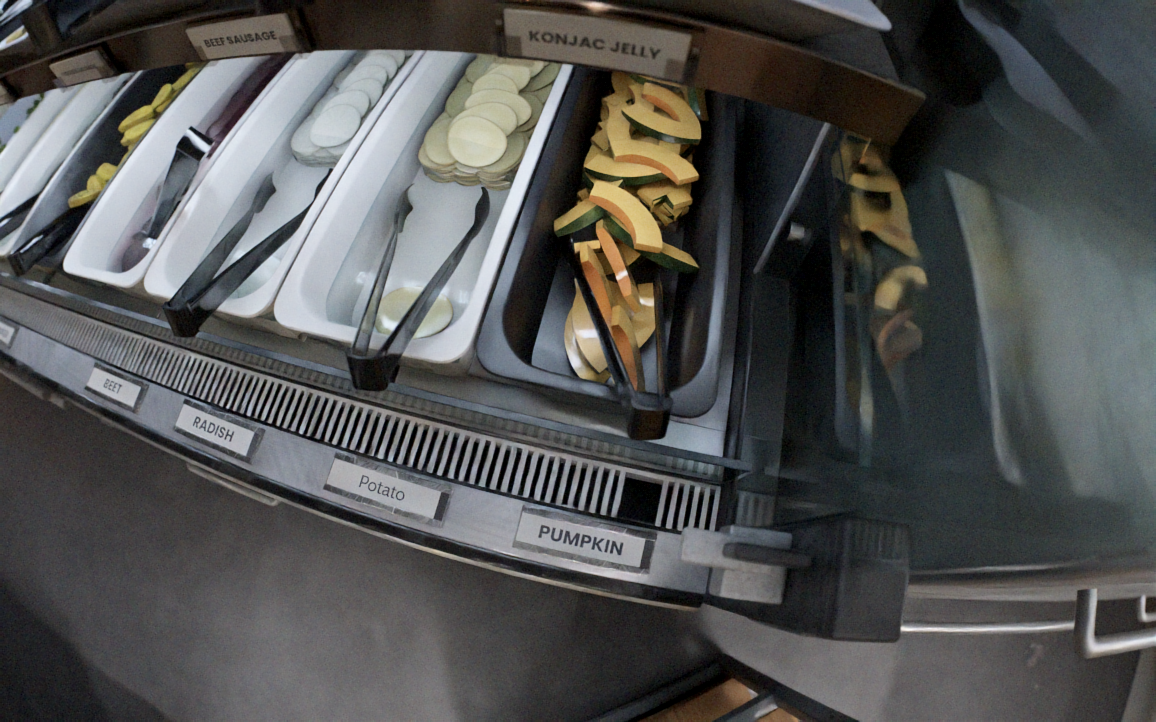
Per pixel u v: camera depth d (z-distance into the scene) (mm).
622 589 344
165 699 675
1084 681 634
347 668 738
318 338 433
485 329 326
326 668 736
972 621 741
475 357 427
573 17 174
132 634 720
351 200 386
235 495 852
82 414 903
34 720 584
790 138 361
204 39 199
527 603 795
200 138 313
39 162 458
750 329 406
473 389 416
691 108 462
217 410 392
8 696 591
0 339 415
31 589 721
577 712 720
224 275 325
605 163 424
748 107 541
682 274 444
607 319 400
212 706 683
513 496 376
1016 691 661
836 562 181
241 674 716
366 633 766
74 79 224
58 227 369
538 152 388
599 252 464
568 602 796
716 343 324
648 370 419
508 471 382
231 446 376
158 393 397
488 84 478
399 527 360
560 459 393
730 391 416
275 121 449
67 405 556
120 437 886
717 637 768
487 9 182
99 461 861
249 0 212
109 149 478
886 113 175
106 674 674
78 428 889
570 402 389
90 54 202
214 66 477
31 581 729
